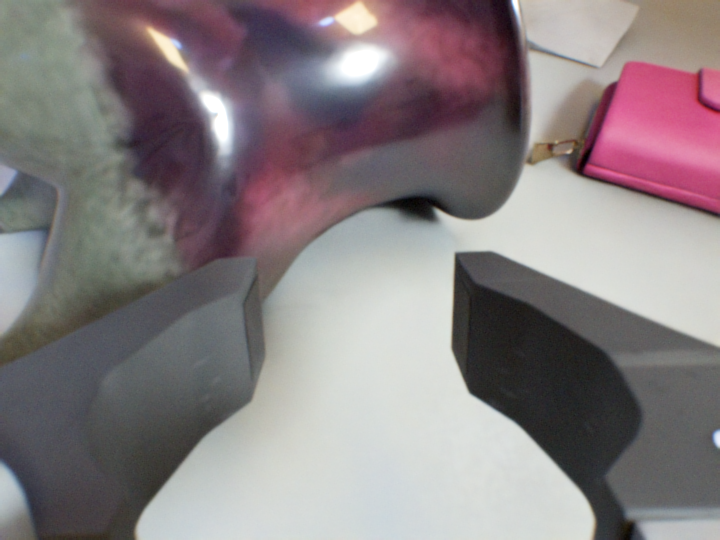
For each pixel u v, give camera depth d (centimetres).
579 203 32.0
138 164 17.1
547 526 19.7
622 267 28.6
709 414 5.8
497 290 9.5
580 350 7.8
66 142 16.8
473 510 20.0
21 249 28.5
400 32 18.8
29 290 26.6
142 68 16.0
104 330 8.3
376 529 19.5
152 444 8.1
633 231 30.5
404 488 20.5
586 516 20.0
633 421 6.2
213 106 16.7
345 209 22.6
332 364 24.1
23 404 6.3
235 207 17.8
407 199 31.9
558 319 8.3
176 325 8.6
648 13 50.8
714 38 47.5
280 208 19.2
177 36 16.2
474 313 10.2
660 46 46.2
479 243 29.6
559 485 20.7
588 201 32.2
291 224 20.2
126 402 7.5
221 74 16.8
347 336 25.2
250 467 20.9
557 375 8.4
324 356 24.4
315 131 18.8
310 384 23.4
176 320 8.6
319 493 20.3
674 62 44.3
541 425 9.0
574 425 8.1
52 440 5.7
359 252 28.9
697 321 26.2
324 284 27.3
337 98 18.9
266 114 17.6
